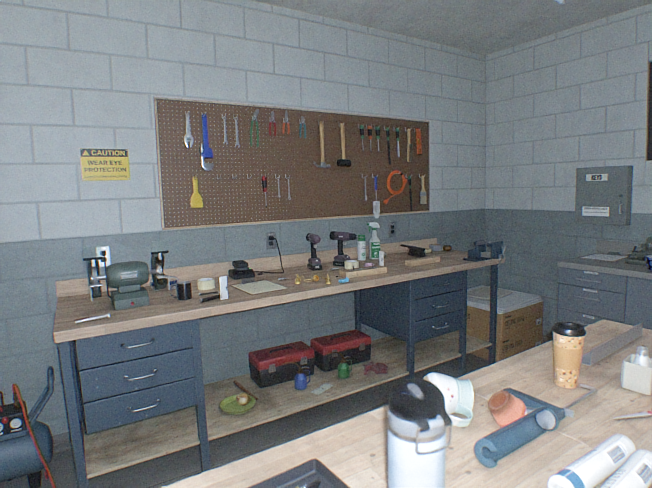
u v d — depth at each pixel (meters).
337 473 0.783
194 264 2.657
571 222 3.417
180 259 2.605
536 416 0.904
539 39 3.497
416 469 0.547
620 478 0.661
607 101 3.093
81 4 2.196
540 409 0.881
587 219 3.218
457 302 3.008
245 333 2.880
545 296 3.666
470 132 3.933
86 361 1.763
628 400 1.000
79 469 1.773
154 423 2.234
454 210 3.903
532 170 3.672
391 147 3.401
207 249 2.691
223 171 2.679
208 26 2.572
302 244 3.063
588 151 3.249
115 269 1.987
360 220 3.325
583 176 3.215
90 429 1.789
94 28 2.242
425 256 3.224
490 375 1.178
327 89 3.067
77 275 2.304
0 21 2.011
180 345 1.976
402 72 3.432
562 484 0.671
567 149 3.390
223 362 2.811
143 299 2.027
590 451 0.744
